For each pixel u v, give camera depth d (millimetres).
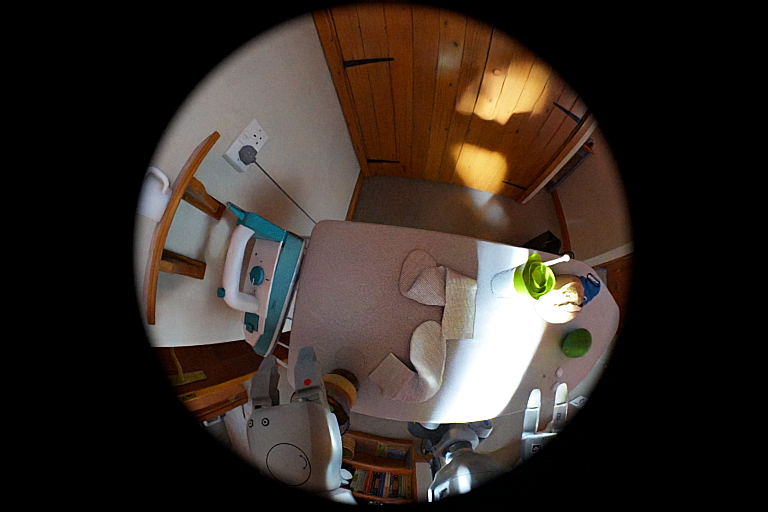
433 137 893
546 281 144
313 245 311
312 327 268
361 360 245
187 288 199
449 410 198
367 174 1380
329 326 266
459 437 244
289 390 956
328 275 292
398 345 247
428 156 1072
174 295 159
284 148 467
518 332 223
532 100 376
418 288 252
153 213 78
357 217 1313
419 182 1353
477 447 619
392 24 236
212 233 273
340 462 54
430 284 255
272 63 215
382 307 267
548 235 818
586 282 176
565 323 202
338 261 297
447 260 278
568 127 360
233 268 184
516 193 1131
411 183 1357
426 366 226
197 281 231
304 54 296
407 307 263
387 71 500
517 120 542
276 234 255
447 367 226
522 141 655
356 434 778
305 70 360
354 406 218
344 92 629
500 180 1069
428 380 201
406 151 1070
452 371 222
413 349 235
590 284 163
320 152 707
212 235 274
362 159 1199
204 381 197
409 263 279
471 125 715
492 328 234
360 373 238
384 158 1179
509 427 633
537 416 102
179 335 152
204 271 246
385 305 268
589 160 533
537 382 178
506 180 1042
